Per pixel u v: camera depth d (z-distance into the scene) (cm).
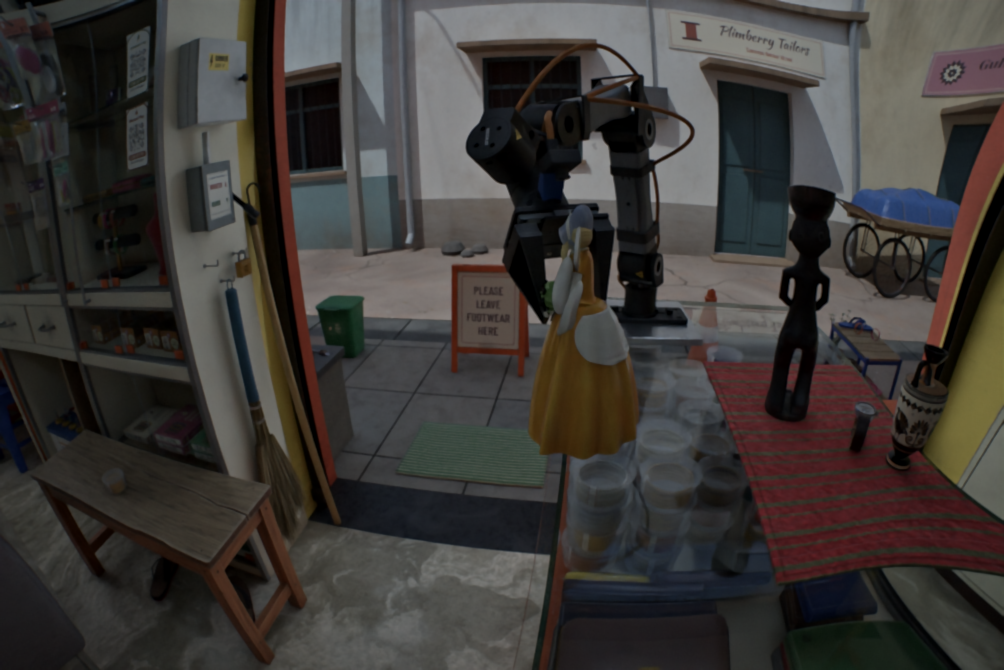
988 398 105.0
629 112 73.9
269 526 126.9
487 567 160.7
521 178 57.1
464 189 580.7
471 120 549.1
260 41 127.3
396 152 578.7
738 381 75.4
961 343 114.8
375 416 256.0
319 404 193.7
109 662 103.1
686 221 543.4
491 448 226.8
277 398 164.0
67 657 79.3
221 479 126.7
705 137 503.3
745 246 548.9
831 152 467.2
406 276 500.1
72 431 167.5
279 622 133.2
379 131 572.6
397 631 134.5
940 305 126.8
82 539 128.0
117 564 140.9
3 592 69.0
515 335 289.5
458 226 598.6
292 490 163.4
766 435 60.6
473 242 602.3
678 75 483.3
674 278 470.5
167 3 85.4
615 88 71.8
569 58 504.3
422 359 318.9
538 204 56.6
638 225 87.8
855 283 458.9
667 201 539.9
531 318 380.1
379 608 143.2
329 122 589.5
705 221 538.4
